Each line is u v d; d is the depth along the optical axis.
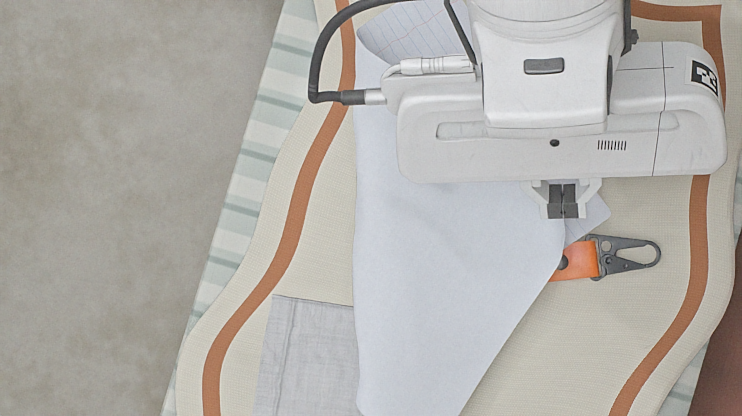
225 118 1.694
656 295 0.828
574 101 0.609
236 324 0.825
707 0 0.835
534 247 0.803
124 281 1.686
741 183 0.832
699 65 0.686
